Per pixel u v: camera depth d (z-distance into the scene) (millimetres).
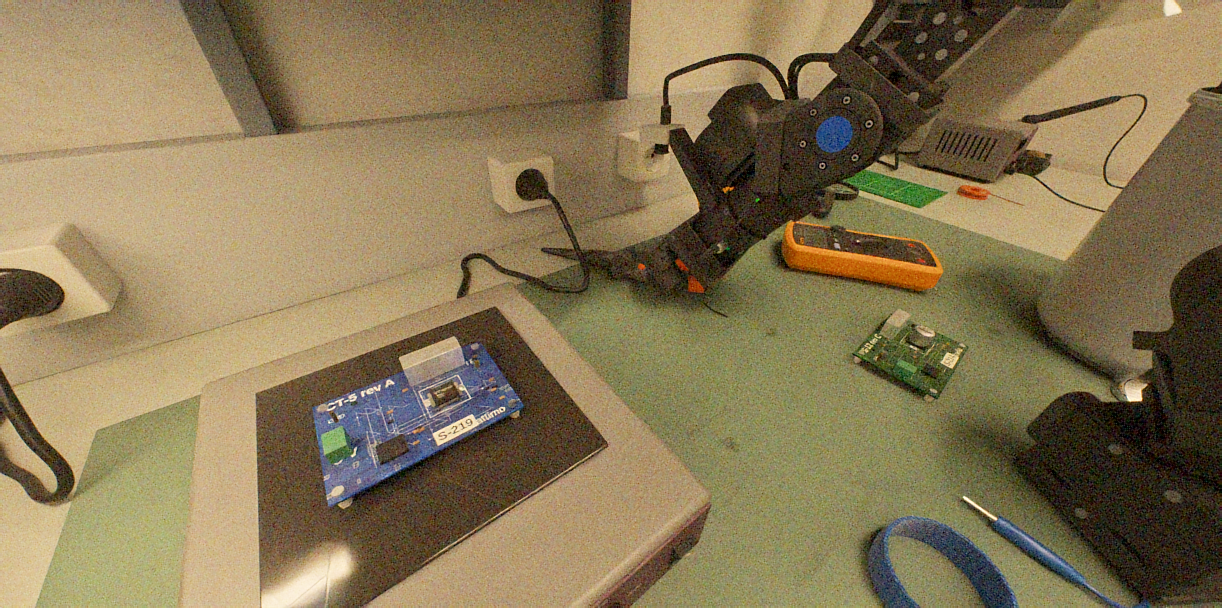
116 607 210
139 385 332
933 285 461
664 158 587
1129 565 228
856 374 363
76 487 262
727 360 373
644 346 386
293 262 405
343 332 393
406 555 176
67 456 280
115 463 274
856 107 254
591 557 180
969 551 229
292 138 358
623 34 501
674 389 342
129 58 304
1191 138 307
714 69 665
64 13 278
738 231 370
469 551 181
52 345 330
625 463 218
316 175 381
